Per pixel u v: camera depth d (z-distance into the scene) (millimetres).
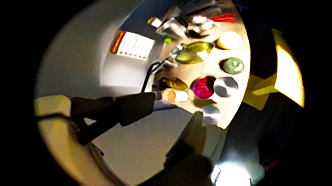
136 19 214
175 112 718
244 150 408
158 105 717
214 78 223
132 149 205
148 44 391
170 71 406
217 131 451
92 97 303
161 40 428
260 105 408
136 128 351
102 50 233
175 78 287
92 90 292
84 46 138
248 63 117
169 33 261
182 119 592
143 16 218
